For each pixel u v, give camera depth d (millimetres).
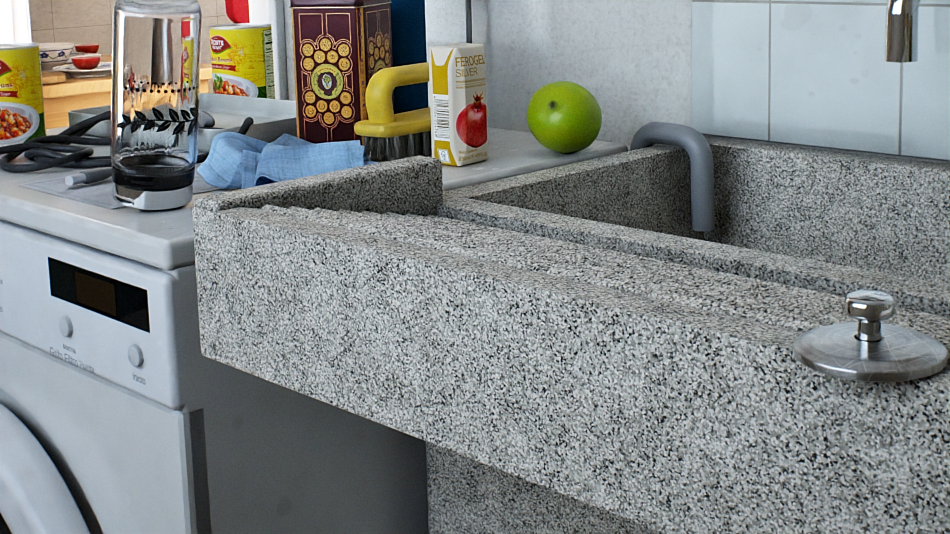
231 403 939
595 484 630
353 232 778
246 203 865
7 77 1325
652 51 1296
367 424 1033
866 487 521
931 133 1090
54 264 1009
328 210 883
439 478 1028
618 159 1151
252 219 821
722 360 565
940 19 1071
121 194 987
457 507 1016
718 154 1216
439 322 698
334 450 1011
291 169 1064
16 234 1055
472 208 966
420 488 1081
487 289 667
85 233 970
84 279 975
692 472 585
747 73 1213
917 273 1085
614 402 614
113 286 943
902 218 1089
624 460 614
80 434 1026
